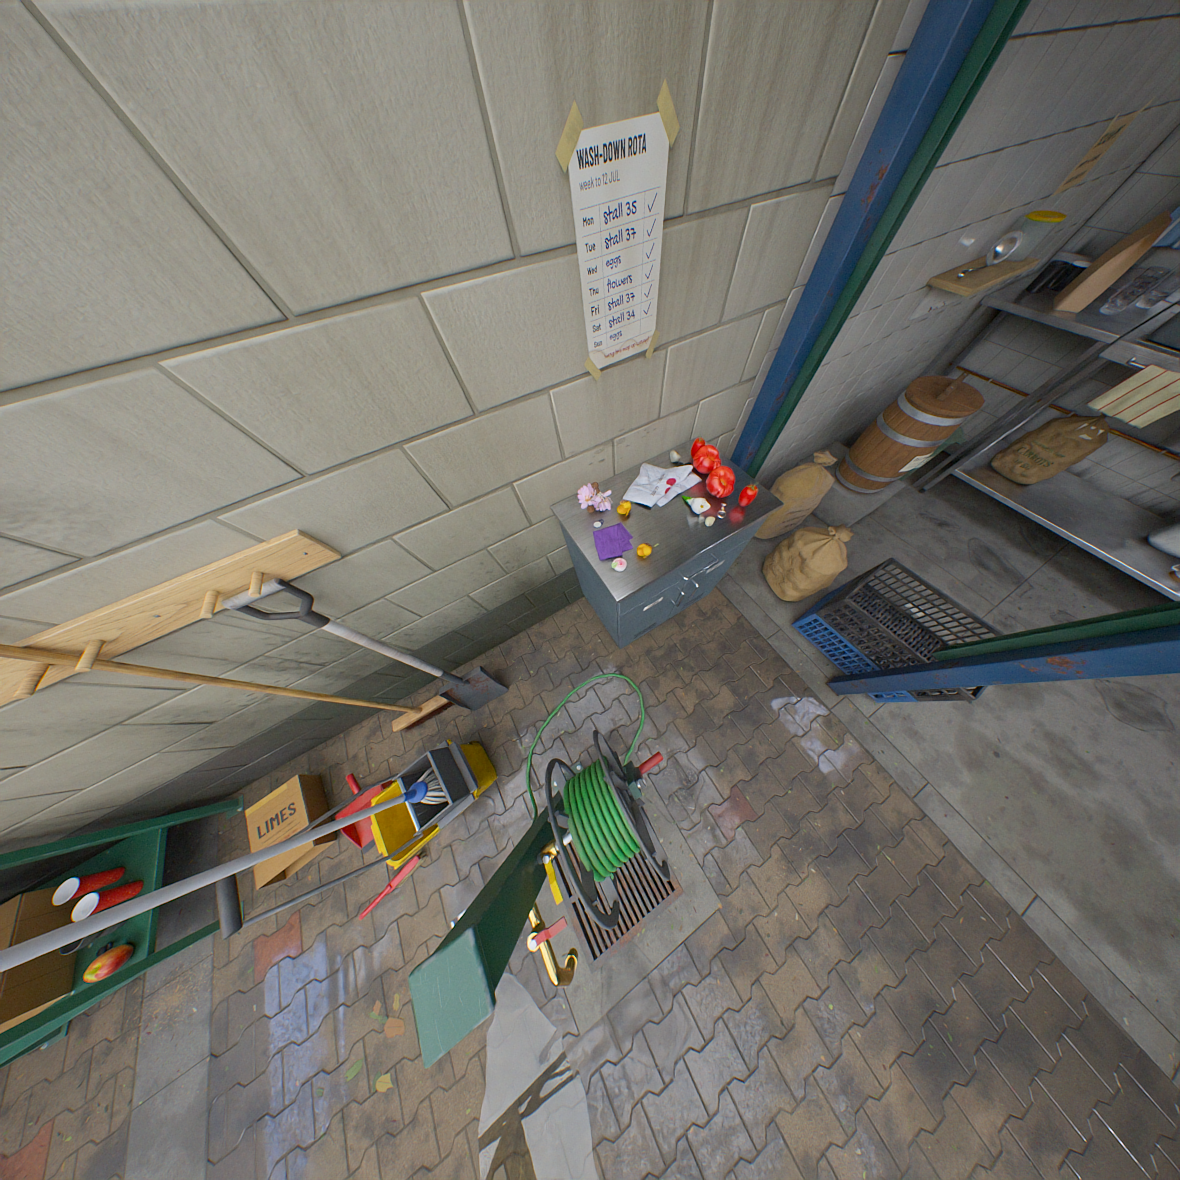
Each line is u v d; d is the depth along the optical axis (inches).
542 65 13.48
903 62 18.91
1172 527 56.50
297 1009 40.42
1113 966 39.20
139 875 41.17
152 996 41.57
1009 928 41.25
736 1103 35.43
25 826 32.91
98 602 20.42
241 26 10.00
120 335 13.19
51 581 18.33
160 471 17.11
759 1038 37.65
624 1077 36.66
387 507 26.12
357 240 14.52
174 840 49.97
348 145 12.56
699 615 65.17
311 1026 39.66
